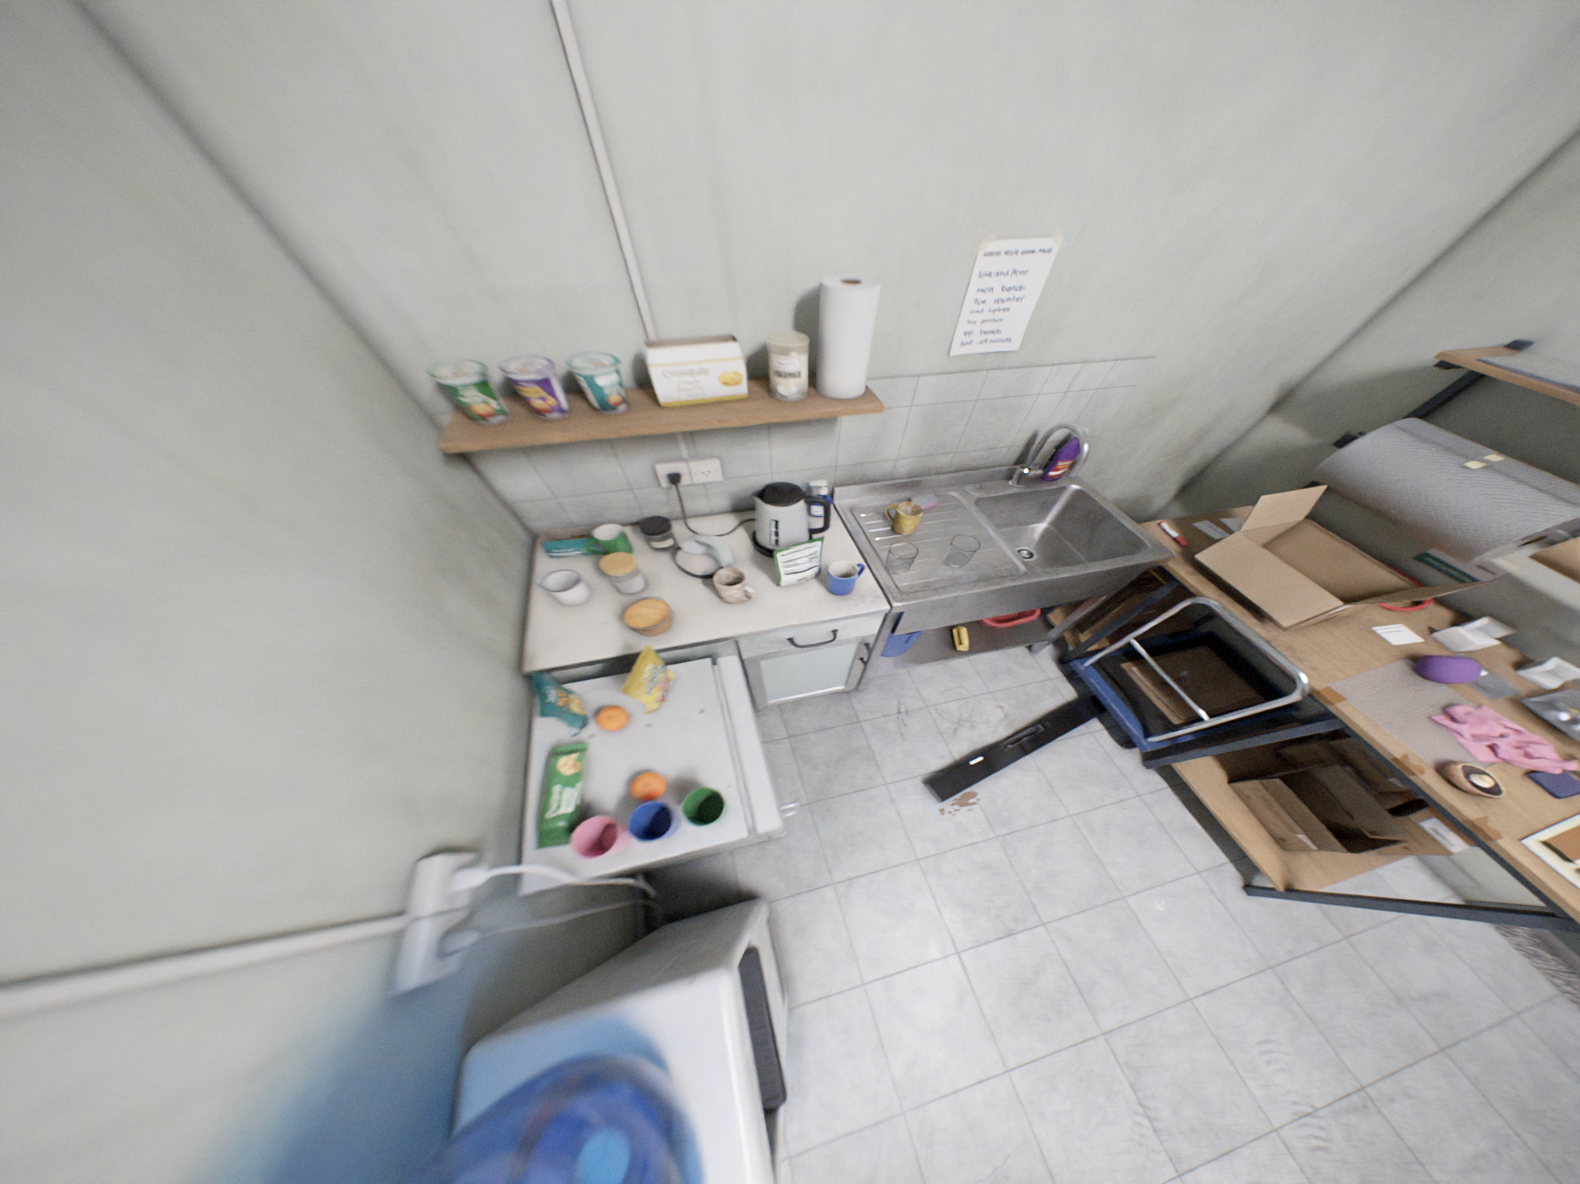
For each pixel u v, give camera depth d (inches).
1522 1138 44.17
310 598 21.95
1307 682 43.29
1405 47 30.60
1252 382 57.17
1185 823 62.40
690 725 36.96
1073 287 40.23
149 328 18.12
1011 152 30.60
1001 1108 44.41
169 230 19.96
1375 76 31.65
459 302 30.74
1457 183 40.09
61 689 13.25
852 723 70.61
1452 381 47.95
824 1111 43.92
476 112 23.75
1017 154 30.78
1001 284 38.34
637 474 46.82
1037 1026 48.38
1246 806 58.89
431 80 22.53
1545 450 43.80
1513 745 40.28
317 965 17.97
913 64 25.93
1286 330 50.74
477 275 29.69
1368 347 53.01
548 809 30.19
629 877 52.84
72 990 11.79
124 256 17.92
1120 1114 44.39
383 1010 20.10
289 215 25.40
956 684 75.81
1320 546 51.17
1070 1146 42.94
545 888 29.39
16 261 14.76
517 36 22.00
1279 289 45.62
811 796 63.22
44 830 12.27
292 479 22.72
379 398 31.15
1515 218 42.19
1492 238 43.58
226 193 23.38
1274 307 47.48
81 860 12.77
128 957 13.15
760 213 30.32
